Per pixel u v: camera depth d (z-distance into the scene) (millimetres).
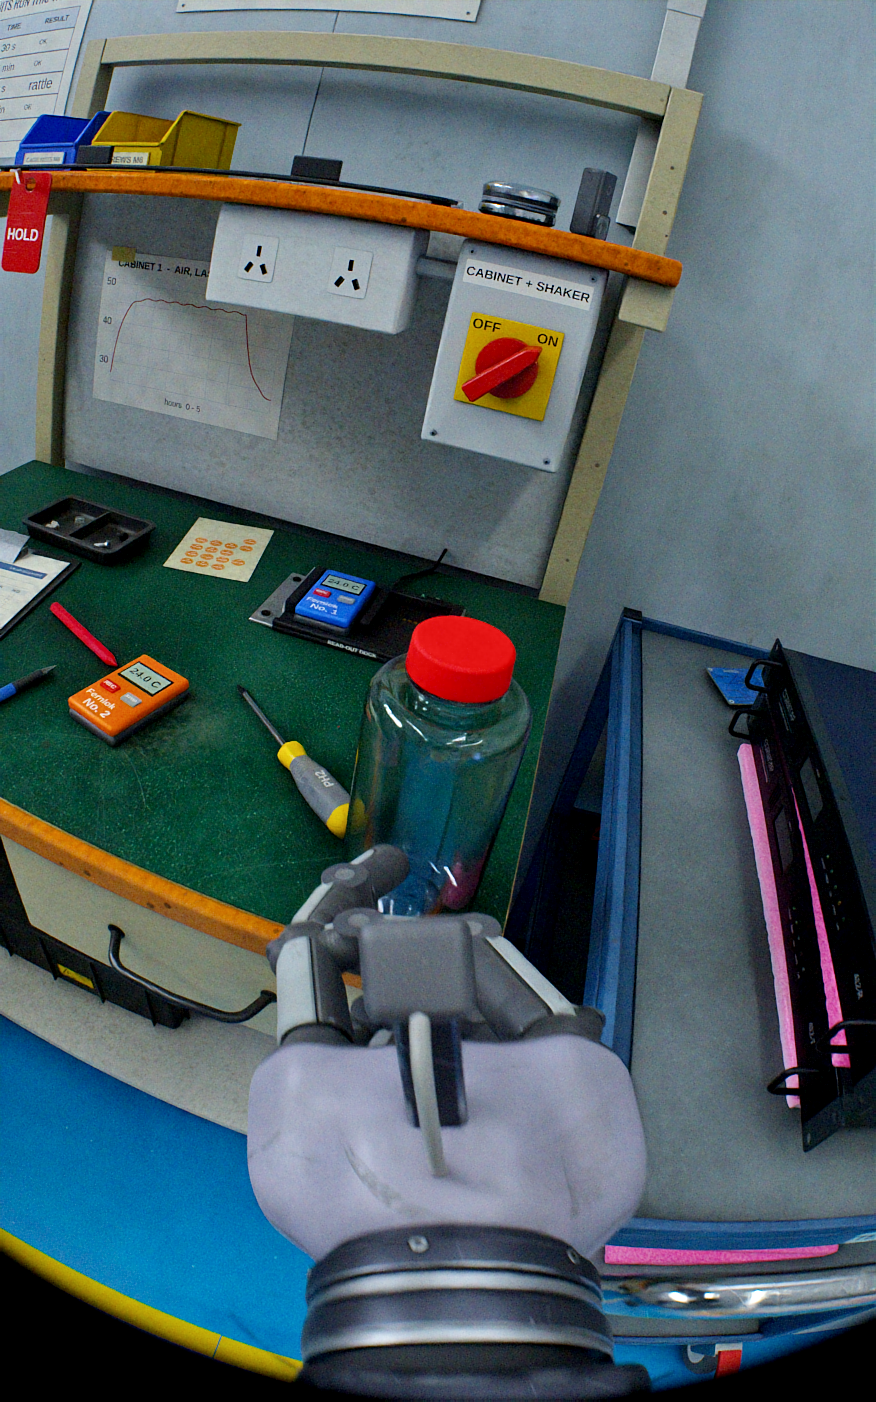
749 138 733
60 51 776
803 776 551
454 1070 117
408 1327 71
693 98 668
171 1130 854
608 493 932
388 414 888
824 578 927
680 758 687
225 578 801
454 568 1006
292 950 190
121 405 938
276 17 743
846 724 583
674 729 729
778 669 673
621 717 711
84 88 739
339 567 884
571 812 1044
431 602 820
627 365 799
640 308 526
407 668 382
